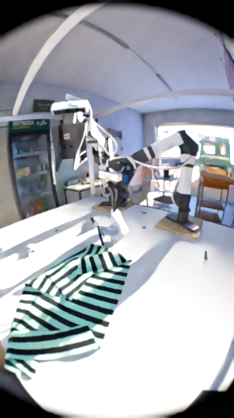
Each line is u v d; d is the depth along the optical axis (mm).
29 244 494
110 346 166
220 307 193
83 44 612
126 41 602
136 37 504
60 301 266
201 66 784
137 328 204
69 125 259
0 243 506
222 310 183
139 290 307
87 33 401
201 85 1358
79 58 921
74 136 283
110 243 524
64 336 171
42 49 113
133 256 442
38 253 461
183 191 534
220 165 6516
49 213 879
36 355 111
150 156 485
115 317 236
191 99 2122
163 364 110
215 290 247
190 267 355
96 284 333
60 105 221
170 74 1309
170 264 384
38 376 64
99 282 340
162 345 154
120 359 135
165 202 2050
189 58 703
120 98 2613
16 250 467
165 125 3915
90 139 460
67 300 273
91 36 471
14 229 656
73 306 261
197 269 340
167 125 3883
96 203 1023
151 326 204
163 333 181
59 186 2380
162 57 869
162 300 266
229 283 249
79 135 266
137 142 3974
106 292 306
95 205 943
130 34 452
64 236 585
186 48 501
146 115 3799
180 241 494
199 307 218
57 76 1278
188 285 292
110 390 64
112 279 349
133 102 633
